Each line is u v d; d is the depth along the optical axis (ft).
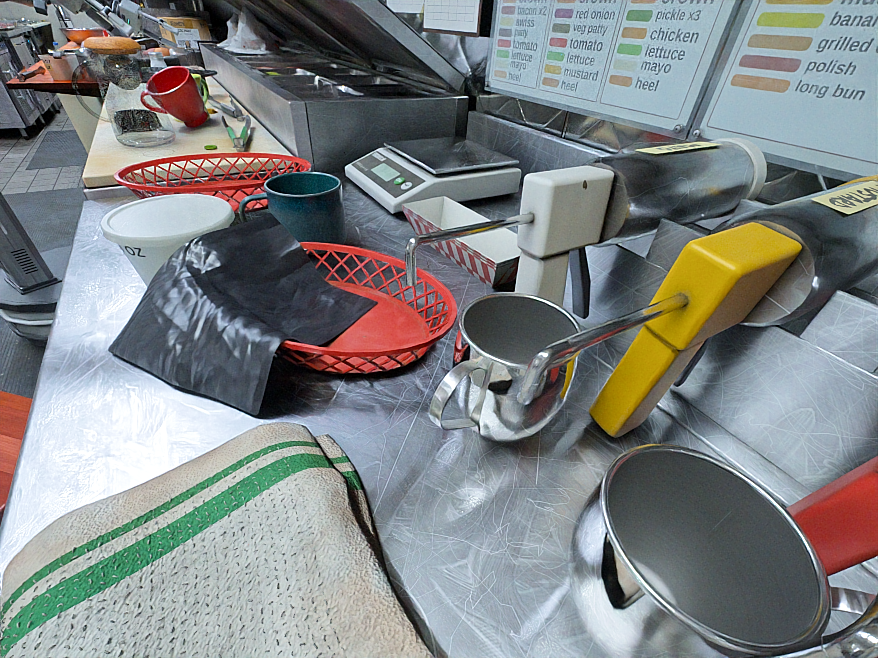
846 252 0.754
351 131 2.647
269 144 2.801
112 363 1.151
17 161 11.515
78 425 0.978
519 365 0.771
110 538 0.688
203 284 1.203
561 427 1.051
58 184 10.273
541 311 0.984
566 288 1.409
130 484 0.866
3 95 12.369
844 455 0.849
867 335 0.765
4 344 5.480
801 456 0.920
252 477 0.803
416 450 0.972
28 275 4.977
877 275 1.313
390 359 1.092
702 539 0.704
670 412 1.096
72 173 10.966
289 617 0.622
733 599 0.647
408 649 0.590
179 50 6.471
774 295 0.791
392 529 0.819
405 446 0.979
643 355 0.842
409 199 2.080
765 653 0.429
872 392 0.782
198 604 0.641
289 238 1.472
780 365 0.905
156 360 1.106
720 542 0.677
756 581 0.614
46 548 0.663
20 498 0.830
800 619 0.509
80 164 11.541
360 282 1.570
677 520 0.731
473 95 2.937
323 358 1.199
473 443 0.997
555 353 0.576
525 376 0.609
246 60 4.508
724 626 0.643
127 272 1.540
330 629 0.606
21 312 4.883
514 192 2.422
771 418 0.952
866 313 0.757
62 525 0.693
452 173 2.213
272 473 0.806
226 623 0.623
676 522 0.733
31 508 0.815
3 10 18.653
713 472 0.634
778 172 1.542
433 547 0.795
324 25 3.556
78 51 4.814
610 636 0.556
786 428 0.930
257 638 0.609
